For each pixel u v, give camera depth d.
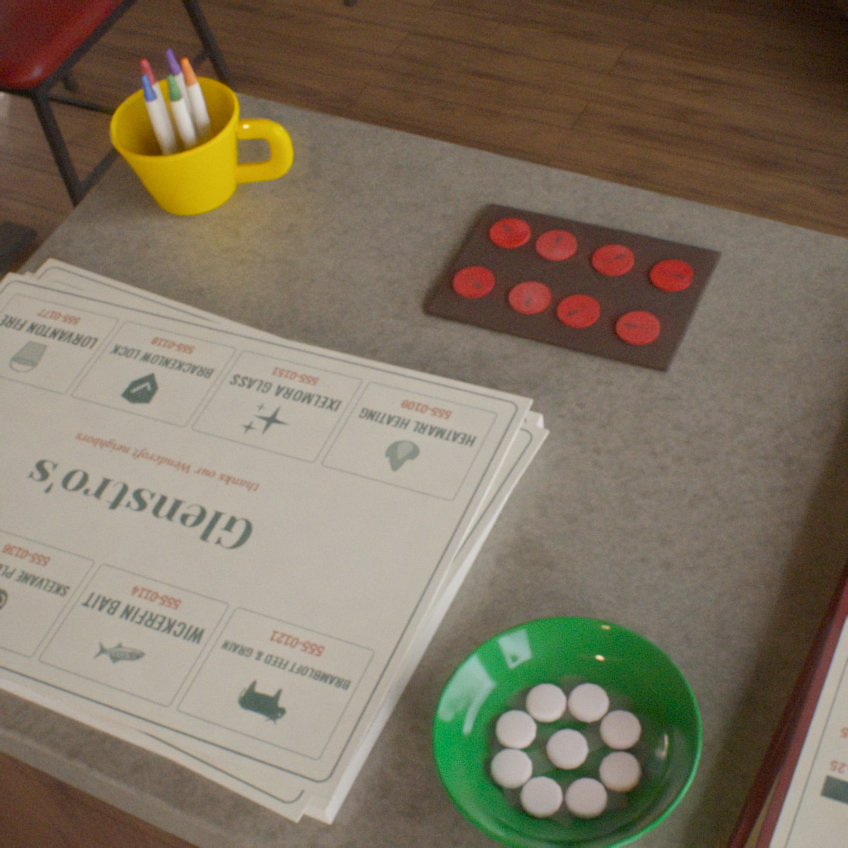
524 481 0.796
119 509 0.797
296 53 2.837
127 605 0.756
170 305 0.896
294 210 0.961
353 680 0.710
